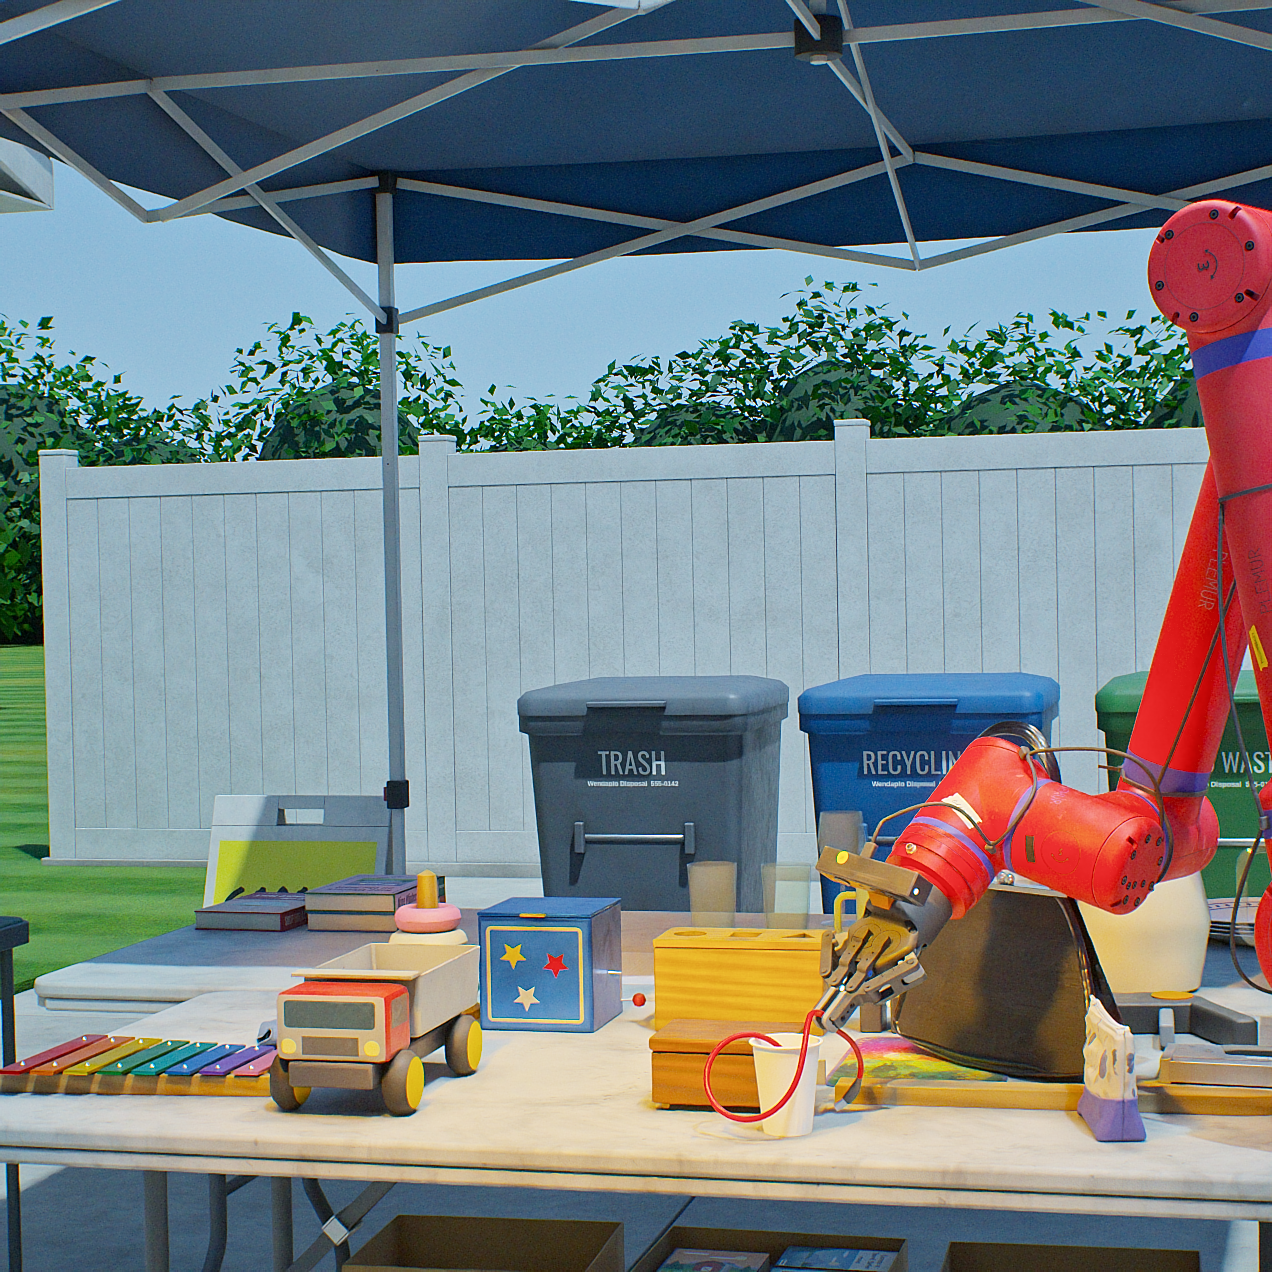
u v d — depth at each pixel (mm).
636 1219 4651
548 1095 2409
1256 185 4833
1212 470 2298
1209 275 2103
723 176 5113
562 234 5216
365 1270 3543
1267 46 3637
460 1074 2522
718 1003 2718
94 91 3913
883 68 4703
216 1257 3332
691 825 5822
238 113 4558
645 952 3329
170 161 4266
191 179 4343
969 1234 4495
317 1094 2436
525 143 5127
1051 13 3730
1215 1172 2043
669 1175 2164
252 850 5691
